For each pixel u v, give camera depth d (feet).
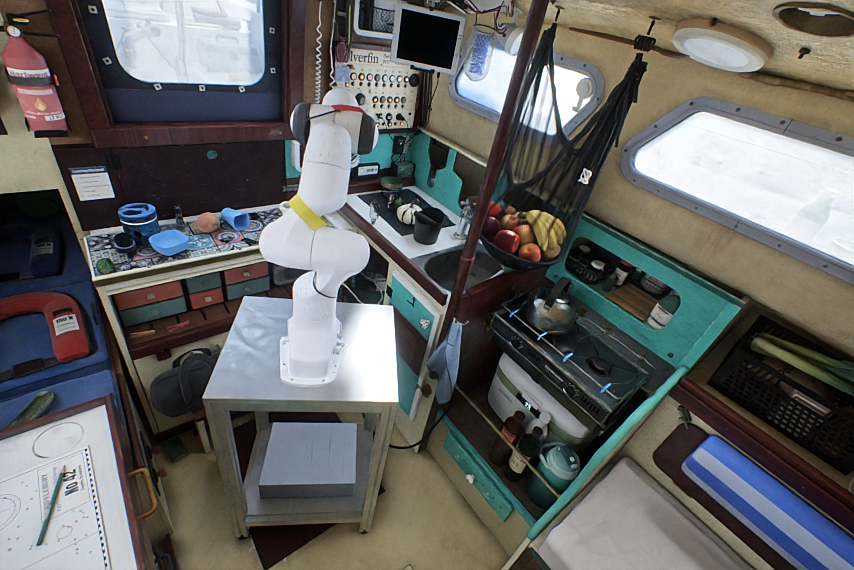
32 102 3.451
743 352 3.844
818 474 3.225
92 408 2.992
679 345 4.077
